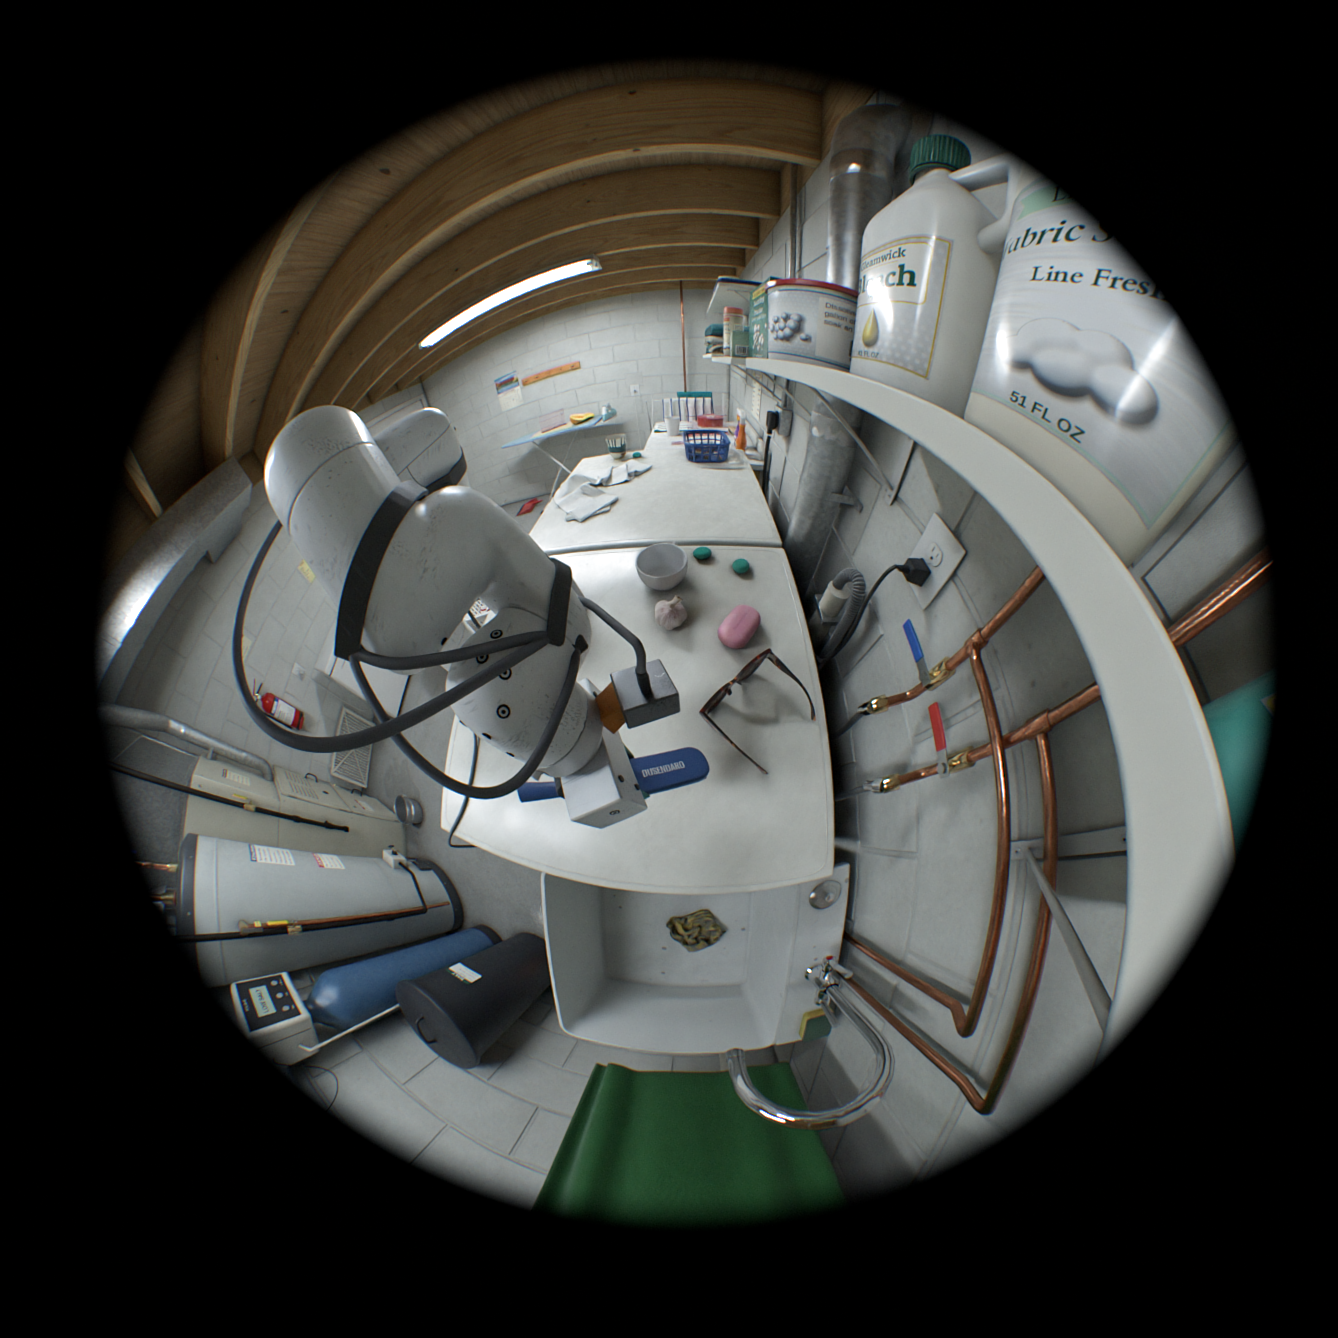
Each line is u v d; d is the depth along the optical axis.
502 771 0.379
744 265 0.407
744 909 0.523
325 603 0.774
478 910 0.714
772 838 0.327
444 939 0.349
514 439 2.047
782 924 0.334
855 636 0.552
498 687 0.126
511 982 0.281
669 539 0.653
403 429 0.085
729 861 0.313
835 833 0.520
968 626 0.227
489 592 0.163
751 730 0.418
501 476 2.416
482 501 0.120
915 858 0.233
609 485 0.828
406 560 0.080
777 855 0.311
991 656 0.186
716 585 0.571
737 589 0.564
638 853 0.322
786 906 0.350
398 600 0.079
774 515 1.128
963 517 0.205
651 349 1.419
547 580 0.161
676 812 0.356
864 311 0.062
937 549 0.265
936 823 0.220
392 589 0.076
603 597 0.564
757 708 0.436
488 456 2.135
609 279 0.588
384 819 0.735
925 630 0.321
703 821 0.348
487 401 1.534
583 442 2.254
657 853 0.322
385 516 0.065
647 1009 0.228
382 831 0.669
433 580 0.096
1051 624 0.089
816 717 0.422
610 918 0.506
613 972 0.376
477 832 0.312
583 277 0.439
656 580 0.514
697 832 0.339
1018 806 0.092
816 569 0.751
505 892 0.836
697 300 0.947
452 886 0.752
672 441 1.220
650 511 0.725
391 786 1.036
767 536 0.656
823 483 0.466
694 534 0.661
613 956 0.418
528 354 1.218
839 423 0.341
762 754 0.397
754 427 1.239
